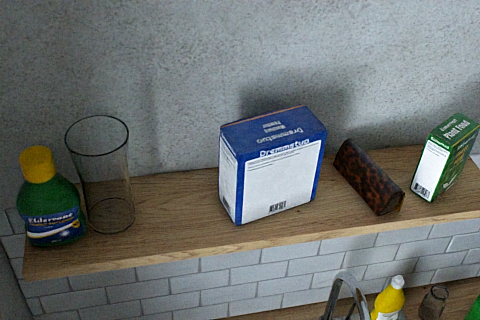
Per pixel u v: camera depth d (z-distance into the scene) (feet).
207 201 3.406
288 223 3.304
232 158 2.975
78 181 3.482
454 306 5.159
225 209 3.364
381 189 3.325
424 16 3.159
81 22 2.751
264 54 3.110
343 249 4.594
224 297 4.722
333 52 3.201
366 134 3.730
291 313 5.028
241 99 3.299
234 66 3.124
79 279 4.136
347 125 3.634
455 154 3.236
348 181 3.560
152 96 3.150
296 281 4.787
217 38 2.976
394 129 3.753
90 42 2.837
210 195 3.445
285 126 3.057
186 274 4.386
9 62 2.820
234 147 2.913
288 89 3.321
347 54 3.232
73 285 4.171
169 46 2.949
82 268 3.035
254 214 3.262
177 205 3.371
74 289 4.207
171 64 3.029
